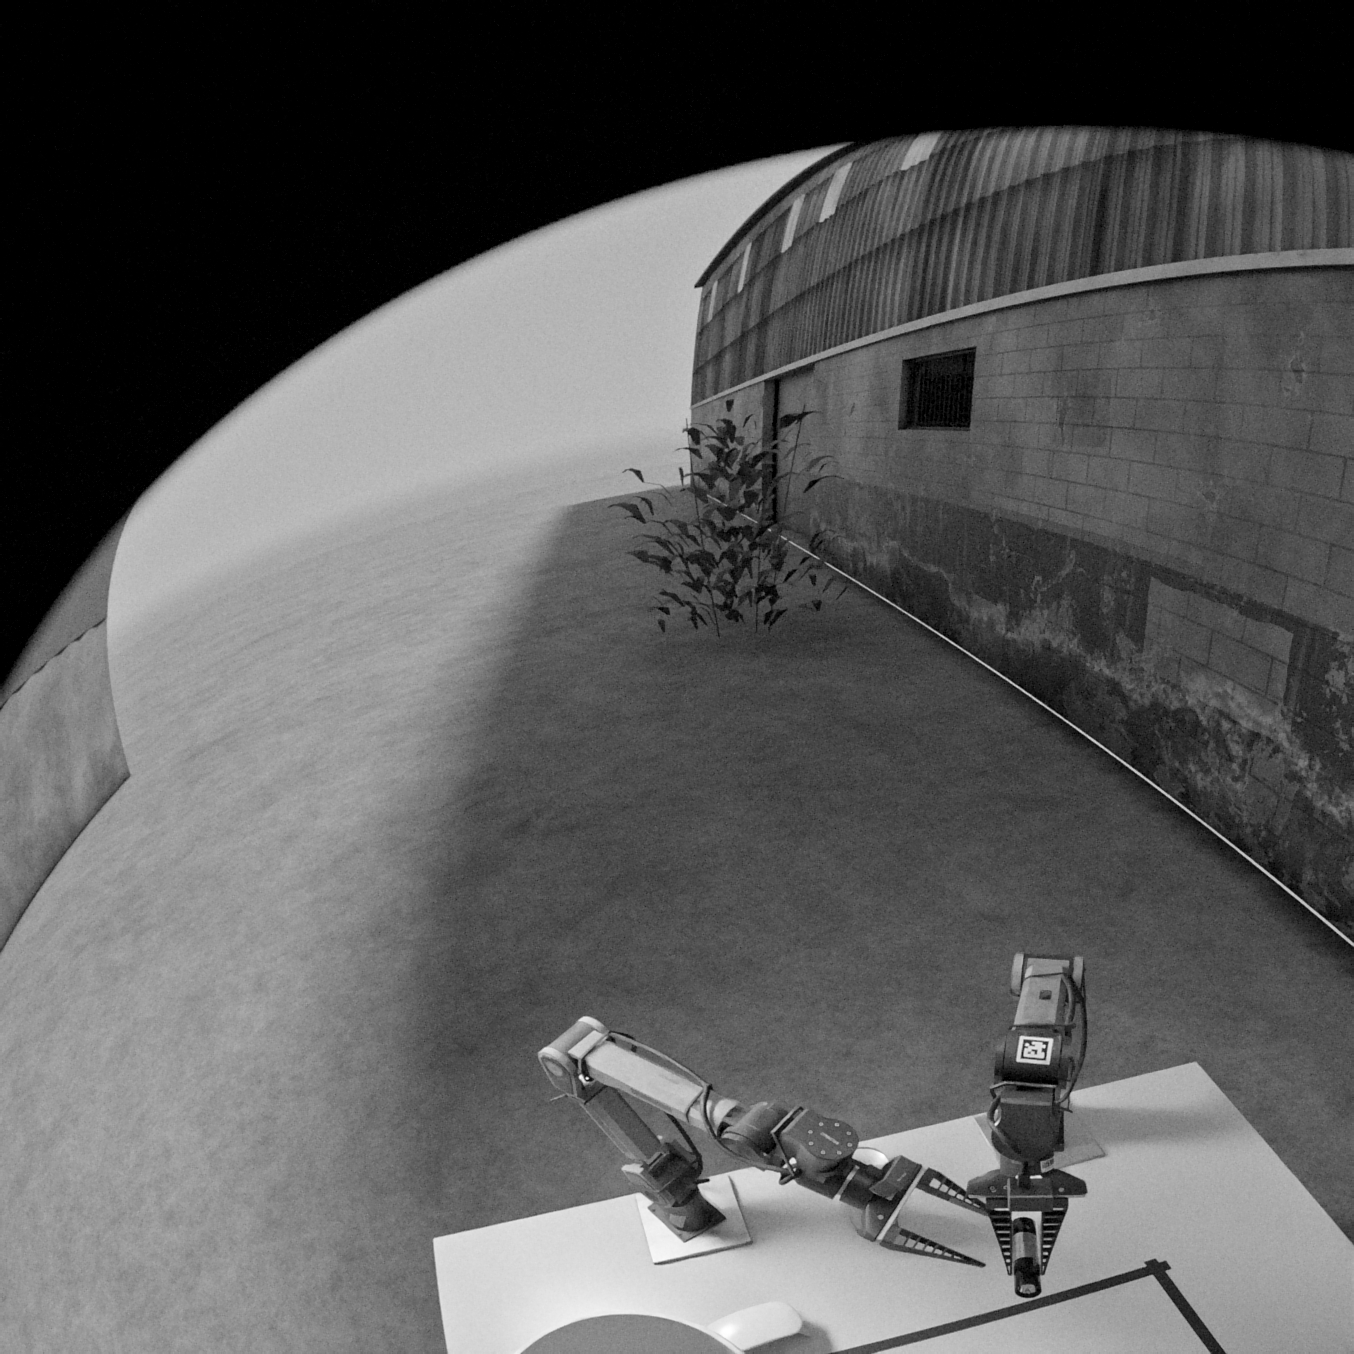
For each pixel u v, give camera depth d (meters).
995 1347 1.265
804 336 6.795
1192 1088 1.671
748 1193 1.441
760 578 6.347
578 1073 1.087
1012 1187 0.970
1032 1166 1.012
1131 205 2.047
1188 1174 1.523
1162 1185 1.503
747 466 4.593
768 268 7.268
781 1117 1.060
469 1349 1.161
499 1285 1.256
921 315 4.314
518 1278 1.271
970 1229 1.419
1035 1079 1.000
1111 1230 1.431
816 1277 1.333
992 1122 0.943
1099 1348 1.272
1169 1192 1.493
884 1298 1.315
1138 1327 1.301
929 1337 1.270
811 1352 1.235
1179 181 1.654
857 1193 1.046
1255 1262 1.396
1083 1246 1.406
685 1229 1.354
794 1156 1.019
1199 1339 1.289
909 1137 1.551
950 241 3.399
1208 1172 1.528
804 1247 1.372
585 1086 1.145
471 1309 1.215
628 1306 1.260
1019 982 1.230
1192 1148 1.565
